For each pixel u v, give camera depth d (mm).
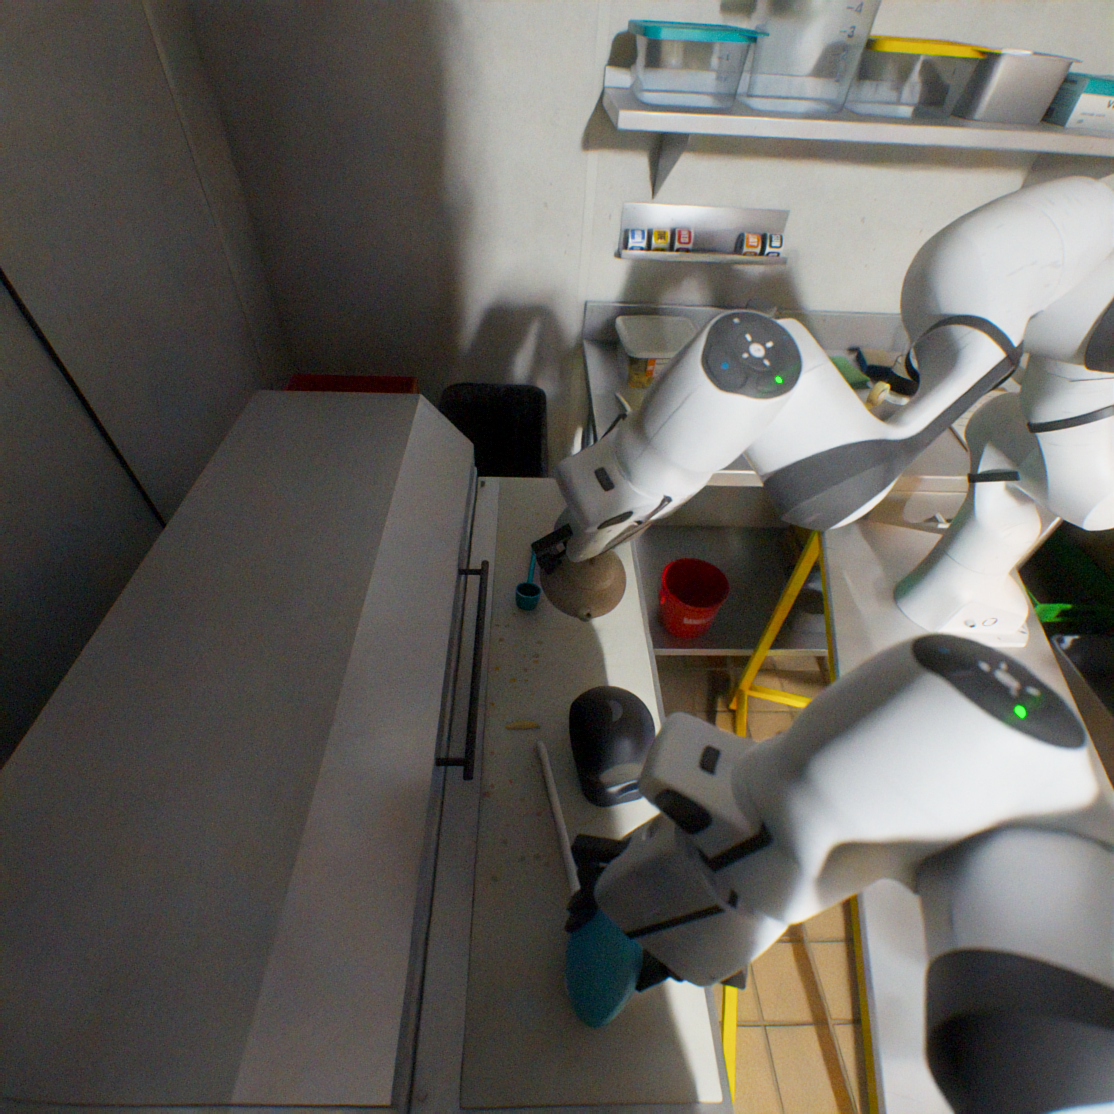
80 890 451
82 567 859
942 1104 584
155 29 1002
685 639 1677
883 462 420
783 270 1466
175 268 1073
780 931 346
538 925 588
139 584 672
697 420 396
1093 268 512
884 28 1144
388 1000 482
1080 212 478
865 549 1171
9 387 734
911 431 449
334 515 771
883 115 1075
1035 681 263
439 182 1315
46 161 784
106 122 894
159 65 1019
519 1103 495
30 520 768
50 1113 361
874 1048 622
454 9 1112
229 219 1263
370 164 1287
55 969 415
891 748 256
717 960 373
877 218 1385
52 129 793
